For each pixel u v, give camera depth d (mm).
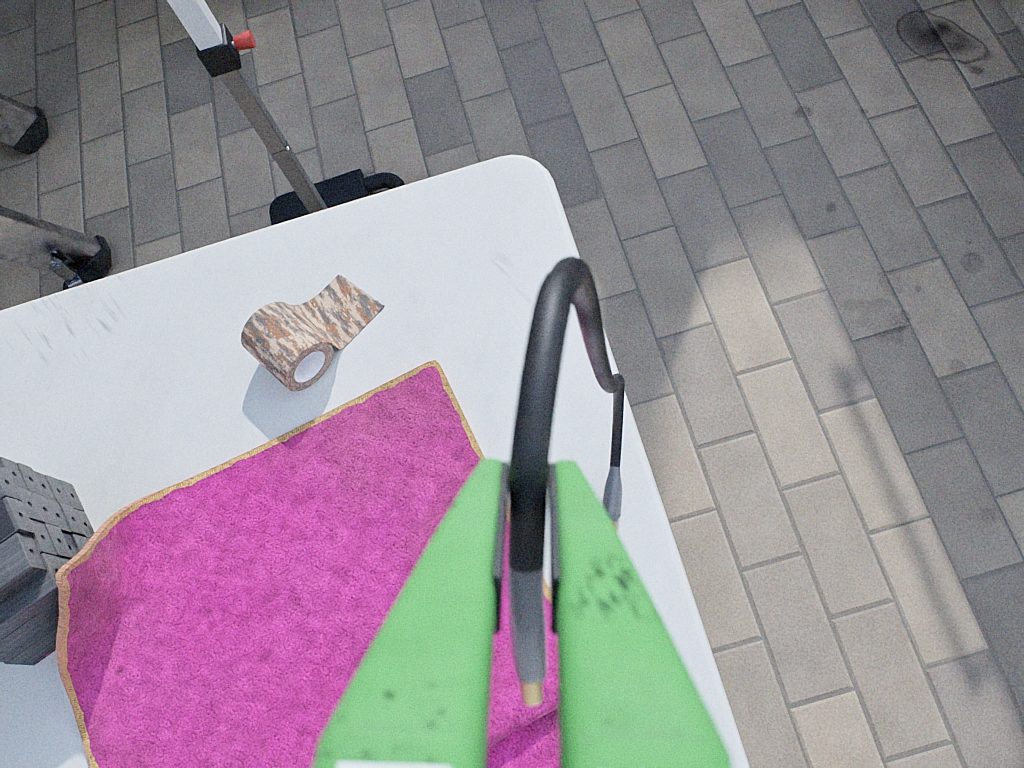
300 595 525
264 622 522
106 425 593
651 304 1375
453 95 1588
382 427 558
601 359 269
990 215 1348
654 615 109
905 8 1519
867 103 1456
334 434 561
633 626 106
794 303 1341
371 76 1634
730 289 1365
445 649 102
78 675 517
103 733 510
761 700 1139
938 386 1260
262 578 532
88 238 1476
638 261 1406
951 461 1217
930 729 1096
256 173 1587
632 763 87
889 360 1285
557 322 144
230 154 1613
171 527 552
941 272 1325
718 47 1544
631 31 1585
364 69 1643
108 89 1724
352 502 542
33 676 534
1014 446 1212
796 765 1104
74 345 622
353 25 1690
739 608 1186
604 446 537
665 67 1543
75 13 1824
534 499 139
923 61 1472
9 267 1591
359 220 626
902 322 1304
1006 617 1132
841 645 1149
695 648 485
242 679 511
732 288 1365
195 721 506
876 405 1263
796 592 1183
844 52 1502
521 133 1534
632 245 1419
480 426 553
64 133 1697
